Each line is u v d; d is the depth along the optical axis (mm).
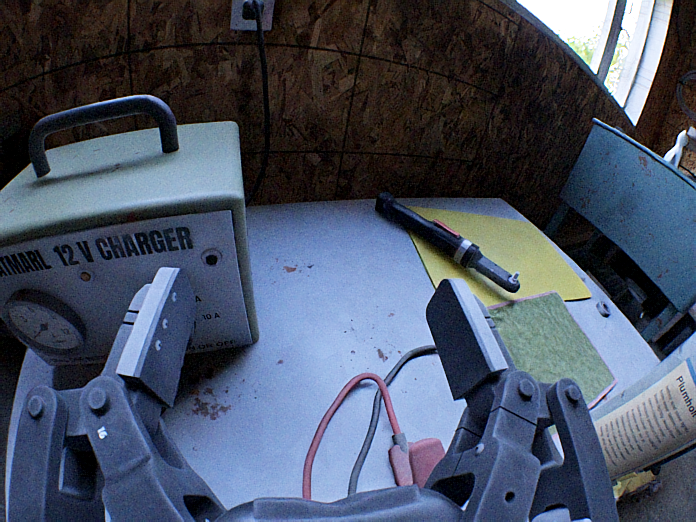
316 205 440
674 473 386
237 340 208
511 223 521
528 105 614
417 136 581
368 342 260
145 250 125
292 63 390
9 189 102
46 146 276
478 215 514
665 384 102
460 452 59
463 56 468
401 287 327
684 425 71
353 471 161
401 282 333
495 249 426
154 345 53
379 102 495
